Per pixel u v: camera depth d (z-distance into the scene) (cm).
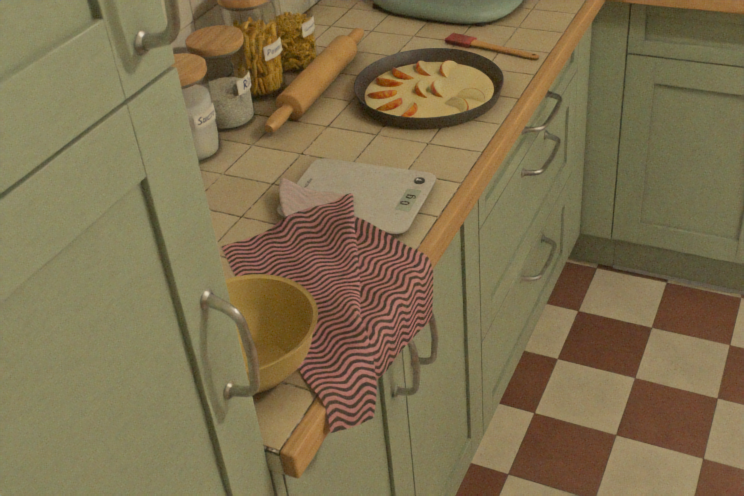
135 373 85.2
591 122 241.8
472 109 166.9
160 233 83.6
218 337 95.7
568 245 252.1
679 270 264.7
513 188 189.5
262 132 171.3
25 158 66.8
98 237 76.9
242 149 166.9
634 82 230.5
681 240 251.0
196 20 177.2
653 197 247.9
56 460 77.5
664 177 243.1
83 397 79.1
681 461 215.9
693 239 249.3
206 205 89.1
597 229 260.3
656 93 230.6
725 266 257.6
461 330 177.8
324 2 218.5
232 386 98.9
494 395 208.4
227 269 139.0
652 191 247.0
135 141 77.7
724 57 217.5
